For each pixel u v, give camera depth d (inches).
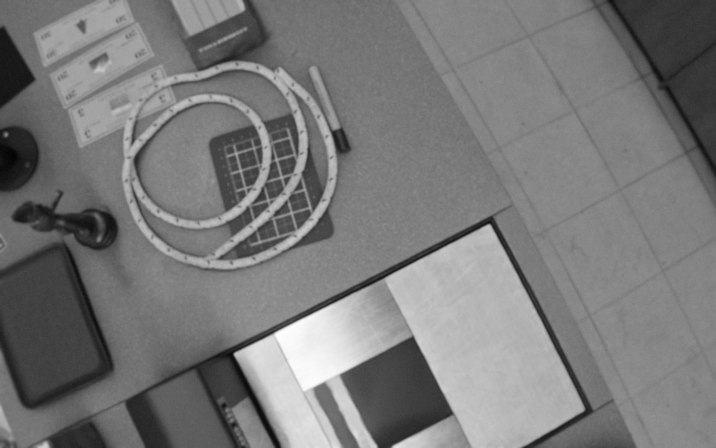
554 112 68.88
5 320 27.65
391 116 29.35
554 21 70.74
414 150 29.09
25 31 30.22
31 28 30.24
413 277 28.13
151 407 20.88
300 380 27.41
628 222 66.89
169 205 28.69
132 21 30.21
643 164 67.96
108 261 28.27
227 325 27.82
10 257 28.29
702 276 65.91
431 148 29.11
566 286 65.78
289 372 27.46
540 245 66.48
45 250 27.79
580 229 66.76
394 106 29.43
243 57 29.85
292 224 28.40
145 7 30.35
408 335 27.72
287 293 28.05
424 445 26.95
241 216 28.46
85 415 27.13
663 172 67.82
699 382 64.02
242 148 28.96
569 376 27.80
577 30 70.58
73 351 27.44
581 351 27.62
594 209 67.11
